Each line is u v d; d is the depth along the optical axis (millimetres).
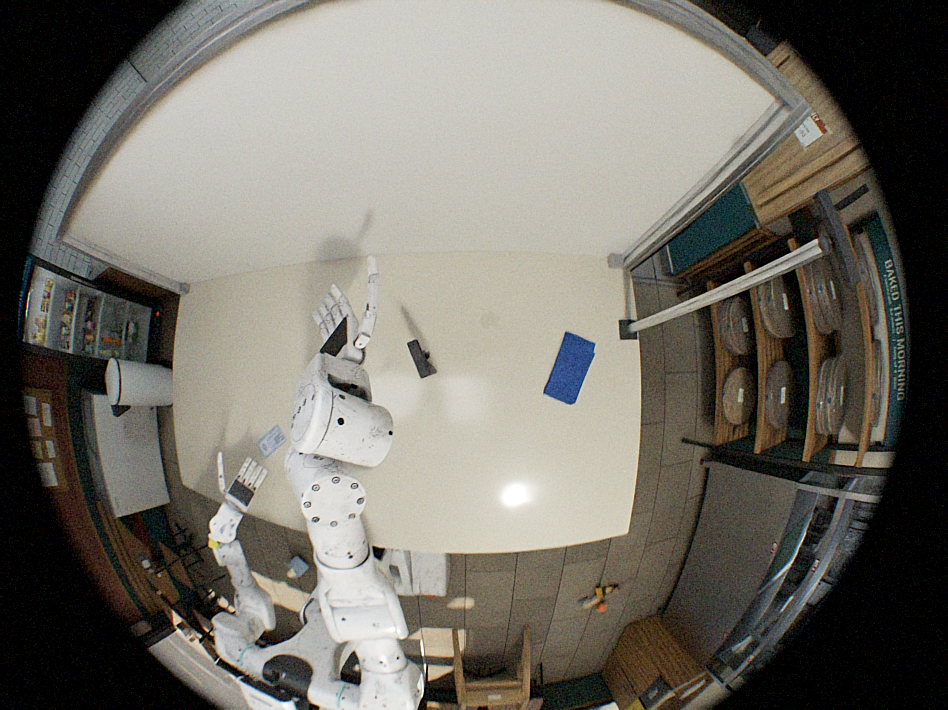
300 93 251
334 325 449
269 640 1049
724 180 322
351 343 374
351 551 286
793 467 682
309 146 369
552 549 1422
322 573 281
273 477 765
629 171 431
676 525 1395
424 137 390
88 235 244
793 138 319
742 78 116
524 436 773
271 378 809
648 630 1087
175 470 1504
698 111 230
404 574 1024
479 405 787
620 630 1255
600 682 982
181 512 1444
